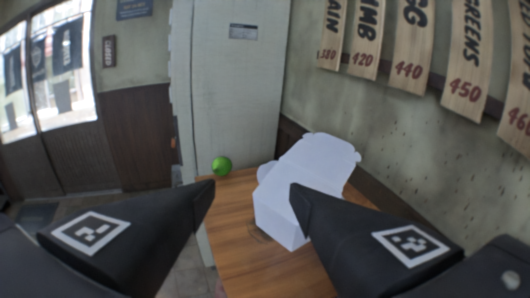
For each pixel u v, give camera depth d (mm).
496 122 111
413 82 221
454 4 104
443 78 178
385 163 328
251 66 550
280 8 484
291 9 520
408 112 266
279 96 638
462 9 96
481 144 140
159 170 1625
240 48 510
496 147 114
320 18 417
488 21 64
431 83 200
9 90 574
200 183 99
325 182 297
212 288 926
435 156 224
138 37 1040
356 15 287
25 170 885
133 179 1542
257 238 329
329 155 335
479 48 98
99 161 1376
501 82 88
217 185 458
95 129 1245
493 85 104
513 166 83
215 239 317
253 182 481
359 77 357
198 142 602
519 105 59
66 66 937
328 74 444
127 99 1224
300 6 475
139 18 968
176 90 498
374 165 355
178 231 55
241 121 628
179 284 907
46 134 973
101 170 1417
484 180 135
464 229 159
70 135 1133
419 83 211
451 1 115
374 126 344
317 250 60
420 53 195
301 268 273
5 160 653
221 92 555
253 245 314
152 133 1442
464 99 145
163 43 1149
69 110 1051
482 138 138
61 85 919
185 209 65
